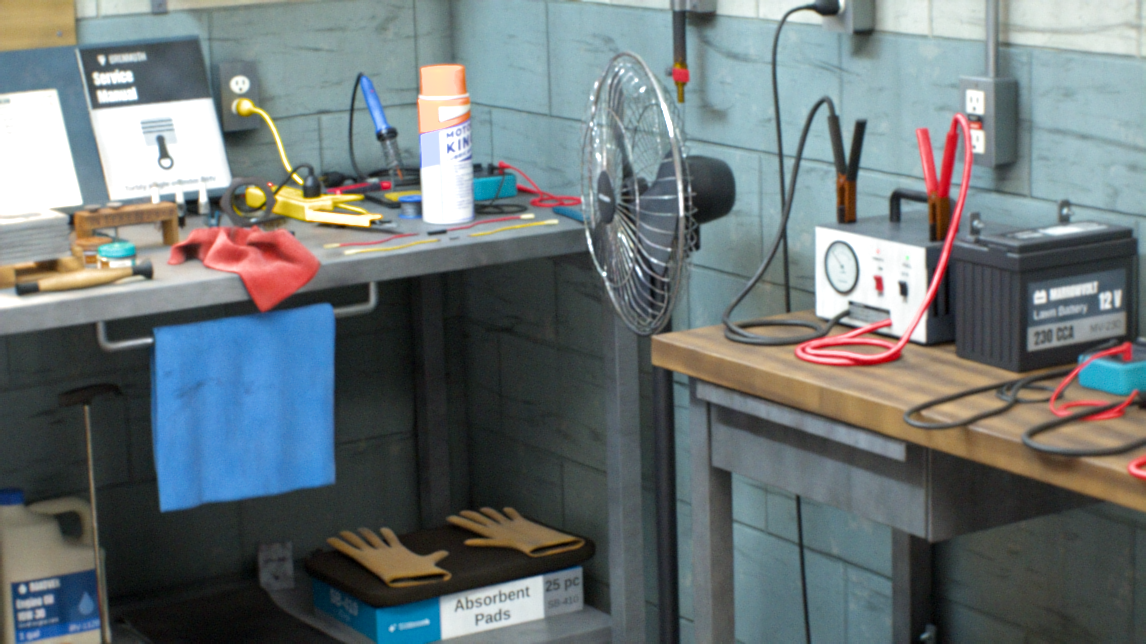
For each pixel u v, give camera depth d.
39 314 3.615
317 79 4.628
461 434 4.908
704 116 4.115
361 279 3.883
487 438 4.849
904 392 3.143
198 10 4.483
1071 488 2.840
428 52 4.741
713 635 3.556
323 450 3.912
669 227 3.652
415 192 4.355
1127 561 3.434
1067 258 3.224
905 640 3.762
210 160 4.327
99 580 4.139
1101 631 3.496
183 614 4.420
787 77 3.918
